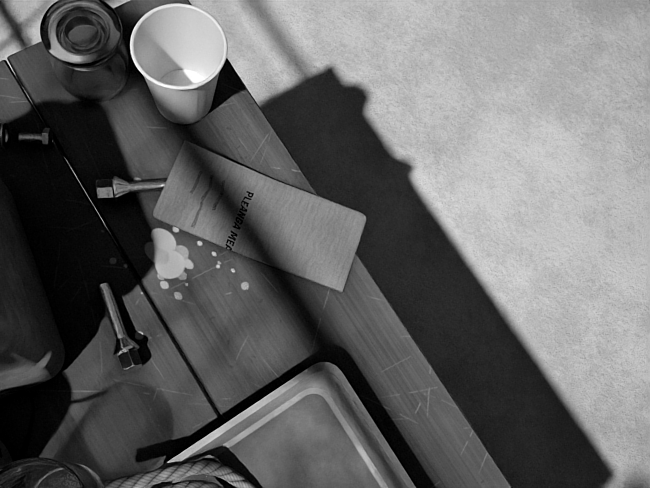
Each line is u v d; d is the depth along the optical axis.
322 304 0.611
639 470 1.428
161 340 0.583
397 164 1.543
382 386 0.598
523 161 1.590
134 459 0.554
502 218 1.543
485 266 1.505
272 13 1.606
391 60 1.615
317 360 0.596
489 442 1.400
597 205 1.585
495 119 1.610
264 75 1.559
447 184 1.547
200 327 0.590
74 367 0.567
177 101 0.582
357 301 0.616
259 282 0.608
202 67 0.637
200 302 0.596
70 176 0.611
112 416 0.561
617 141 1.640
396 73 1.607
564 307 1.504
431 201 1.530
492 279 1.499
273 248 0.614
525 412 1.428
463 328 1.459
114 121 0.631
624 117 1.661
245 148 0.641
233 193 0.618
